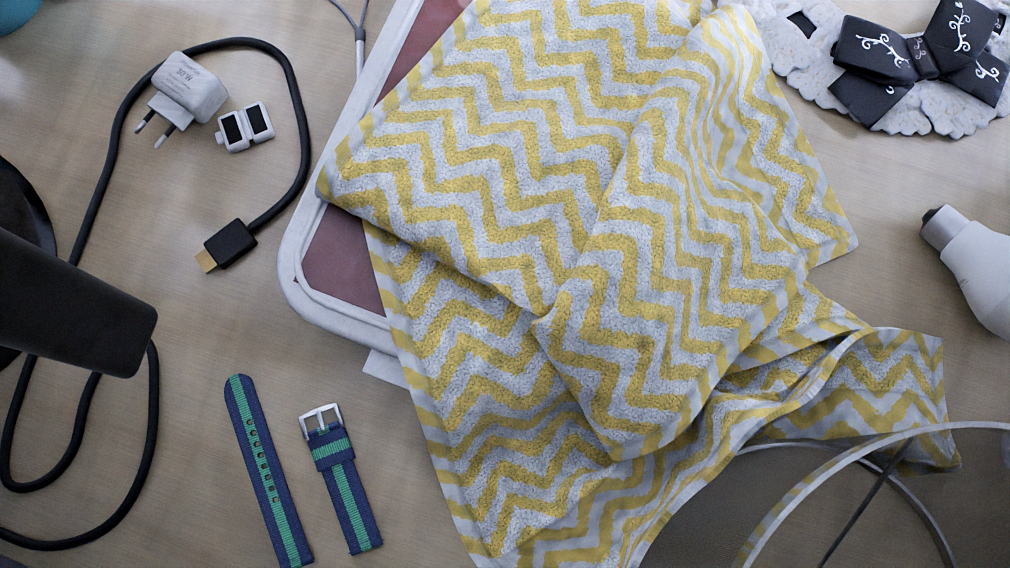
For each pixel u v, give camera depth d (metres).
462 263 0.420
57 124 0.511
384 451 0.463
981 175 0.503
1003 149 0.507
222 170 0.502
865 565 0.447
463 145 0.440
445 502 0.456
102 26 0.527
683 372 0.422
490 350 0.427
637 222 0.402
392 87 0.469
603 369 0.404
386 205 0.425
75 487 0.457
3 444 0.456
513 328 0.430
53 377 0.472
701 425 0.430
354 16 0.528
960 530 0.451
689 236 0.426
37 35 0.526
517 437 0.452
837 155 0.505
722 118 0.489
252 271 0.487
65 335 0.234
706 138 0.481
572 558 0.445
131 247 0.491
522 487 0.454
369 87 0.470
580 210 0.424
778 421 0.454
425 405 0.426
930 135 0.509
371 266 0.444
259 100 0.514
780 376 0.449
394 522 0.454
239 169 0.503
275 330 0.479
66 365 0.474
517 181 0.434
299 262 0.442
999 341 0.477
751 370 0.463
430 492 0.457
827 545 0.450
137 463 0.460
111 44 0.524
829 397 0.449
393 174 0.431
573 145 0.439
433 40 0.476
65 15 0.530
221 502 0.456
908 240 0.492
